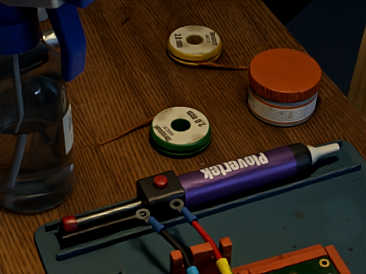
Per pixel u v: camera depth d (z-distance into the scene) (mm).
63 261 470
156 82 599
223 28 652
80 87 592
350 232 492
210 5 676
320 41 1489
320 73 559
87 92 588
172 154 537
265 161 504
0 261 473
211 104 582
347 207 508
